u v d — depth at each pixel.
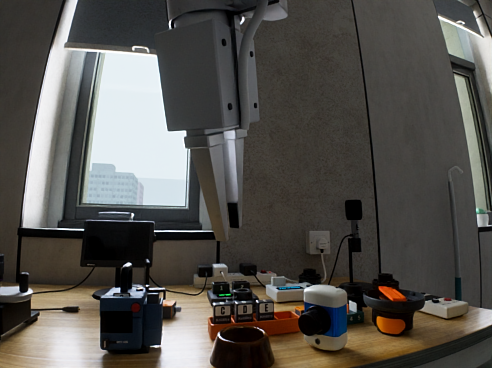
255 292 0.754
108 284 0.810
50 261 0.779
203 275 0.783
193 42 0.219
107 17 1.030
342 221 1.040
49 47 0.884
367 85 1.189
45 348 0.341
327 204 1.037
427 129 1.239
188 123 0.242
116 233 0.690
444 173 1.220
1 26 0.847
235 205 0.316
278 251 0.959
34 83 0.851
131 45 1.035
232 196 0.317
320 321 0.360
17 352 0.310
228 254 0.915
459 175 1.246
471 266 1.175
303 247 0.984
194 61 0.224
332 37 1.190
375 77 1.211
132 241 0.694
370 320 0.497
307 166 1.044
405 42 1.313
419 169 1.182
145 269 0.611
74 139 1.056
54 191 0.982
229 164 0.307
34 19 0.884
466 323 0.426
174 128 0.250
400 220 1.109
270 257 0.948
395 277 1.057
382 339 0.402
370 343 0.391
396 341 0.390
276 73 1.083
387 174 1.131
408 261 1.086
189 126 0.243
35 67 0.860
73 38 0.983
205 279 0.800
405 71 1.271
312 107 1.096
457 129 1.298
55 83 0.958
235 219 0.321
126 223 0.704
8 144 0.801
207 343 0.407
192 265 0.881
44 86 0.875
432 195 1.177
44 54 0.875
